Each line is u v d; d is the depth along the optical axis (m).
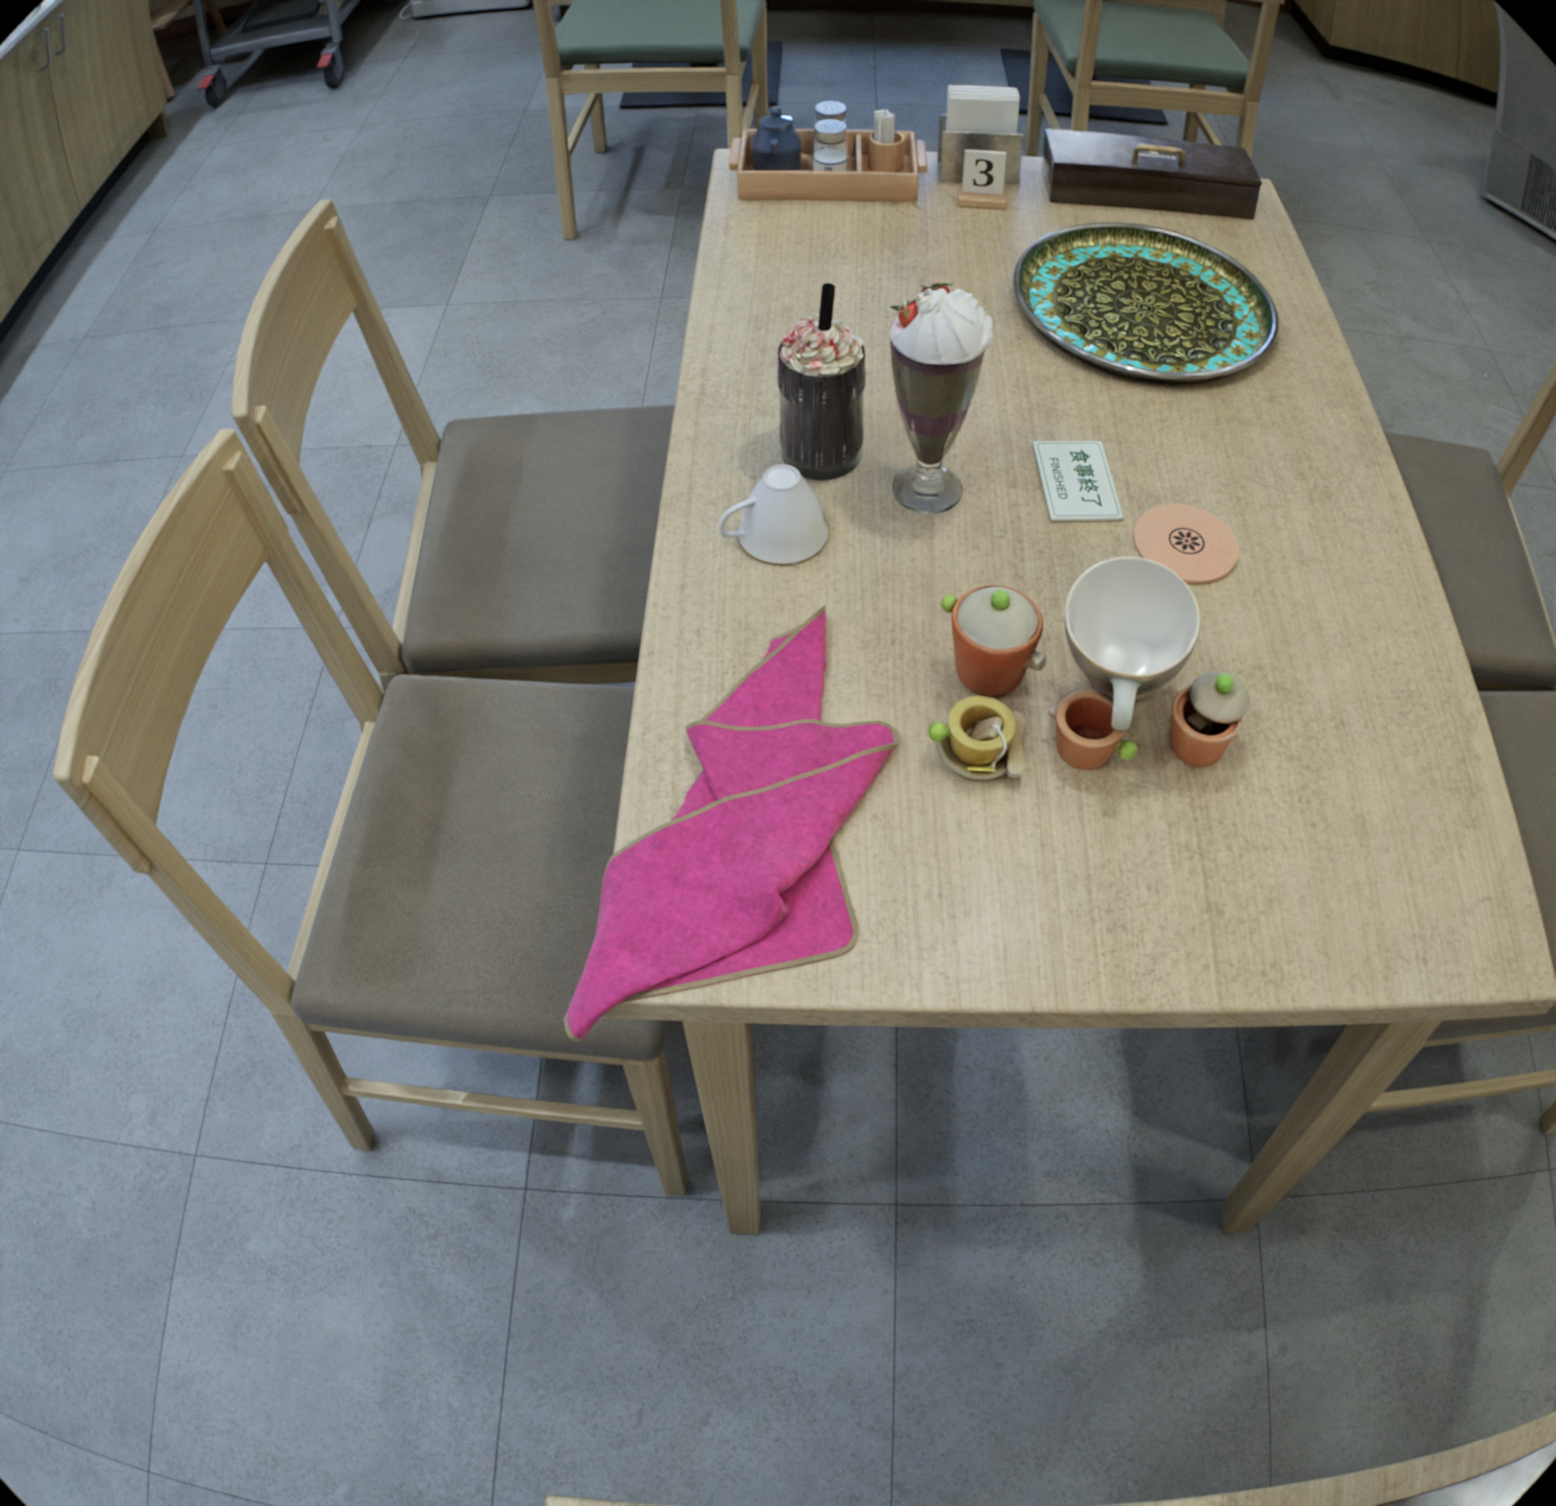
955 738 1.061
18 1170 1.612
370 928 1.334
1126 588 1.083
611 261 2.782
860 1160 1.634
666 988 0.975
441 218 2.931
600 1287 1.544
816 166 1.582
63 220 2.866
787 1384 1.470
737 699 1.123
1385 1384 1.413
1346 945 0.979
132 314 2.792
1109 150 1.567
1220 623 1.173
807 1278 1.546
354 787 1.450
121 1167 1.624
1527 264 2.857
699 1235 1.581
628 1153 1.645
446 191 3.007
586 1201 1.609
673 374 2.537
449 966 1.308
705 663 1.158
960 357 1.107
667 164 3.033
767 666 1.137
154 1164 1.629
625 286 2.722
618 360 2.569
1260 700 1.121
